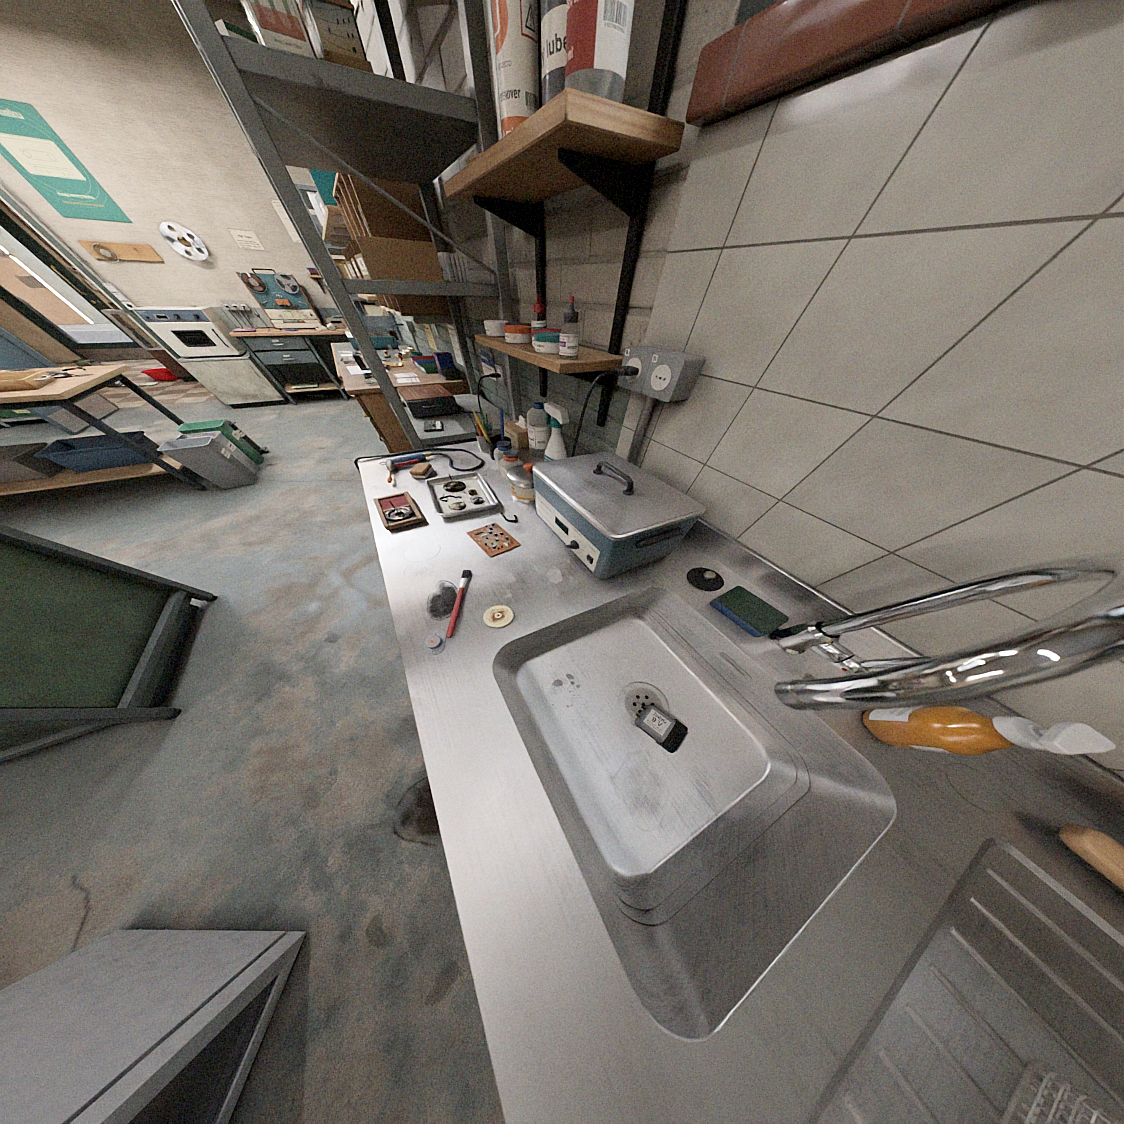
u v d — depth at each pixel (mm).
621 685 532
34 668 766
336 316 3171
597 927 233
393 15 643
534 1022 202
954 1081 192
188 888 698
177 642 1139
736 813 392
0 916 661
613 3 245
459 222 820
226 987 519
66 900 681
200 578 1420
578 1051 195
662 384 436
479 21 431
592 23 252
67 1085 385
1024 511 240
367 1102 521
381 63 774
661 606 547
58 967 551
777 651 418
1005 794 303
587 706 504
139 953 585
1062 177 174
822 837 303
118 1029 451
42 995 499
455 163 705
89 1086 384
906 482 292
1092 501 213
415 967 625
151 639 1031
